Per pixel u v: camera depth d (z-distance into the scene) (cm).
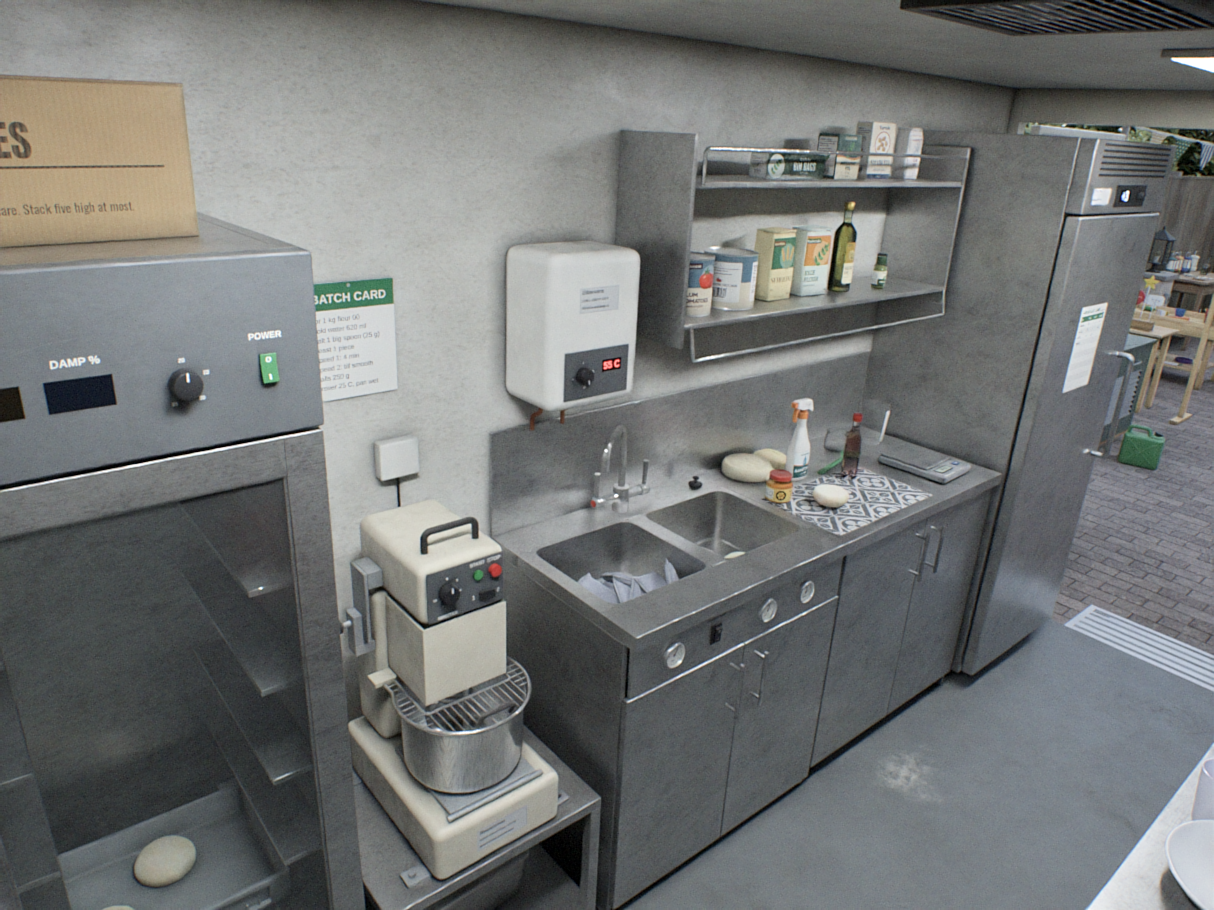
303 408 120.4
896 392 316.8
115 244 113.0
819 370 302.0
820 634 243.5
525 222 205.6
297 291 114.7
